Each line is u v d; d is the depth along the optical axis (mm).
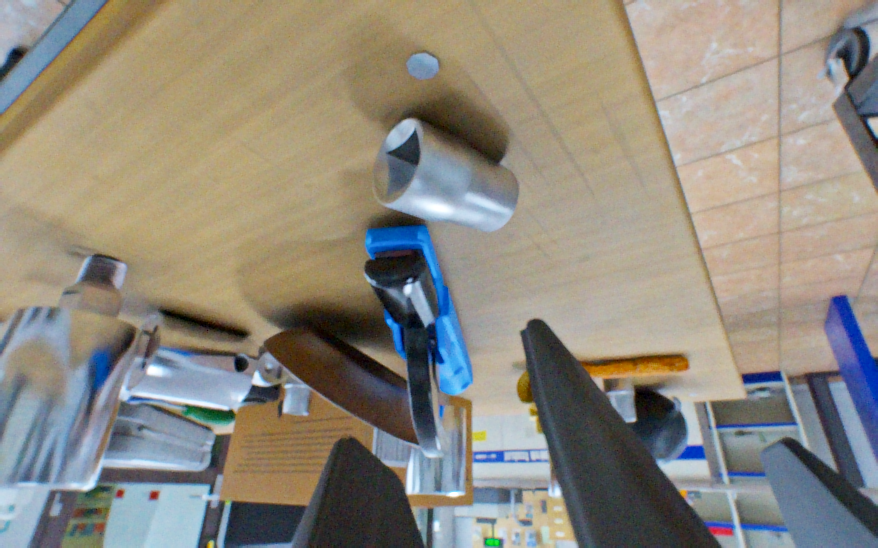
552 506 4470
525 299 301
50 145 175
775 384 3843
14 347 215
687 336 363
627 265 253
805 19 1023
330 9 122
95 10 786
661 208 202
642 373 415
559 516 4378
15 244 249
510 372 484
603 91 144
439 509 5070
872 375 2199
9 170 190
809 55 1105
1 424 199
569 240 230
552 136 164
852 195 1607
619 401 459
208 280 287
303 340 304
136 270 276
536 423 569
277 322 357
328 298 309
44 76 917
